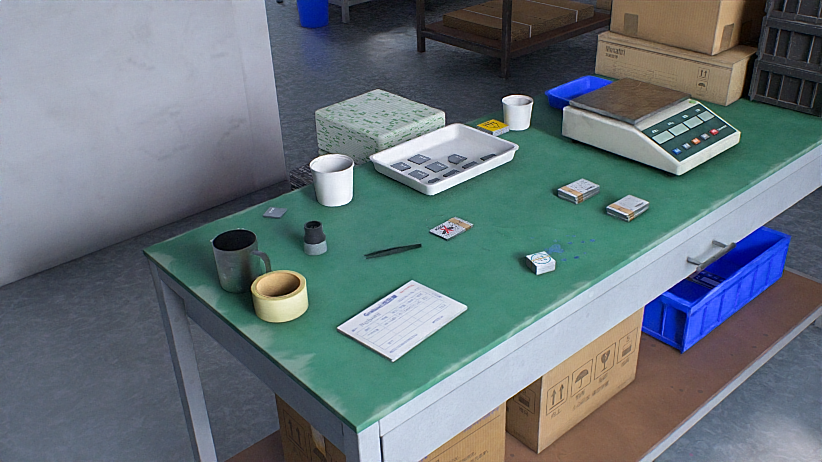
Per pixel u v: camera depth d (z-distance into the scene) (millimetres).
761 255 2388
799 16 2012
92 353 2630
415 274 1501
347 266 1534
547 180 1821
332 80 4880
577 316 1492
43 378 2530
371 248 1588
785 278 2580
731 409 2301
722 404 2320
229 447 2239
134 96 3078
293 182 2455
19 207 2942
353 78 4899
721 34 2148
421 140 1973
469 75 4871
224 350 2617
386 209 1728
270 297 1366
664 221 1640
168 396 2433
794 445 2176
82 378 2522
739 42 2221
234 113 3397
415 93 4634
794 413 2280
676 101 1928
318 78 4921
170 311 1665
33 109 2851
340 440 1327
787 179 1930
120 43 2970
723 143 1874
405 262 1539
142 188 3239
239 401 2401
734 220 1811
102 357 2610
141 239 3269
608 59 2376
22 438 2304
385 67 5059
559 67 4936
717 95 2168
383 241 1610
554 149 1966
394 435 1241
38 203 2982
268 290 1441
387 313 1386
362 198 1777
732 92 2160
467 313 1387
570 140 2009
